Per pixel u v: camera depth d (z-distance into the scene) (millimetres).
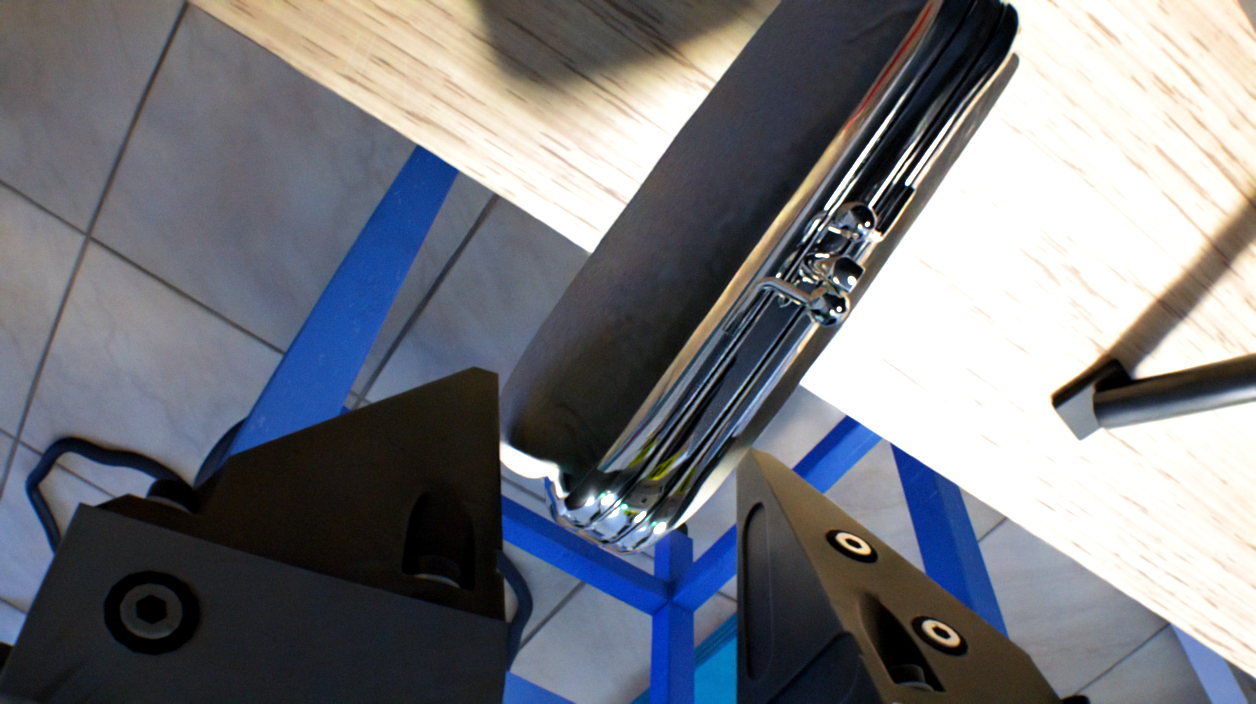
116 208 930
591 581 973
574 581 1160
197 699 75
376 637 87
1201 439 268
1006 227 237
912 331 253
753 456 163
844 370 260
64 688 71
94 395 1053
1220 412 263
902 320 252
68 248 956
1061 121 222
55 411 1068
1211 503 280
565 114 227
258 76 858
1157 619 1171
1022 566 1125
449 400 139
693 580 969
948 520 684
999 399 263
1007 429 268
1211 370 228
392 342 998
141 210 931
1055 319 250
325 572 92
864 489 1071
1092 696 1251
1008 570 1129
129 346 1015
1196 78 214
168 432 1074
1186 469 274
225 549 87
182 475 1106
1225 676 912
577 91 224
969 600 617
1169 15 207
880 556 143
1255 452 270
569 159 233
